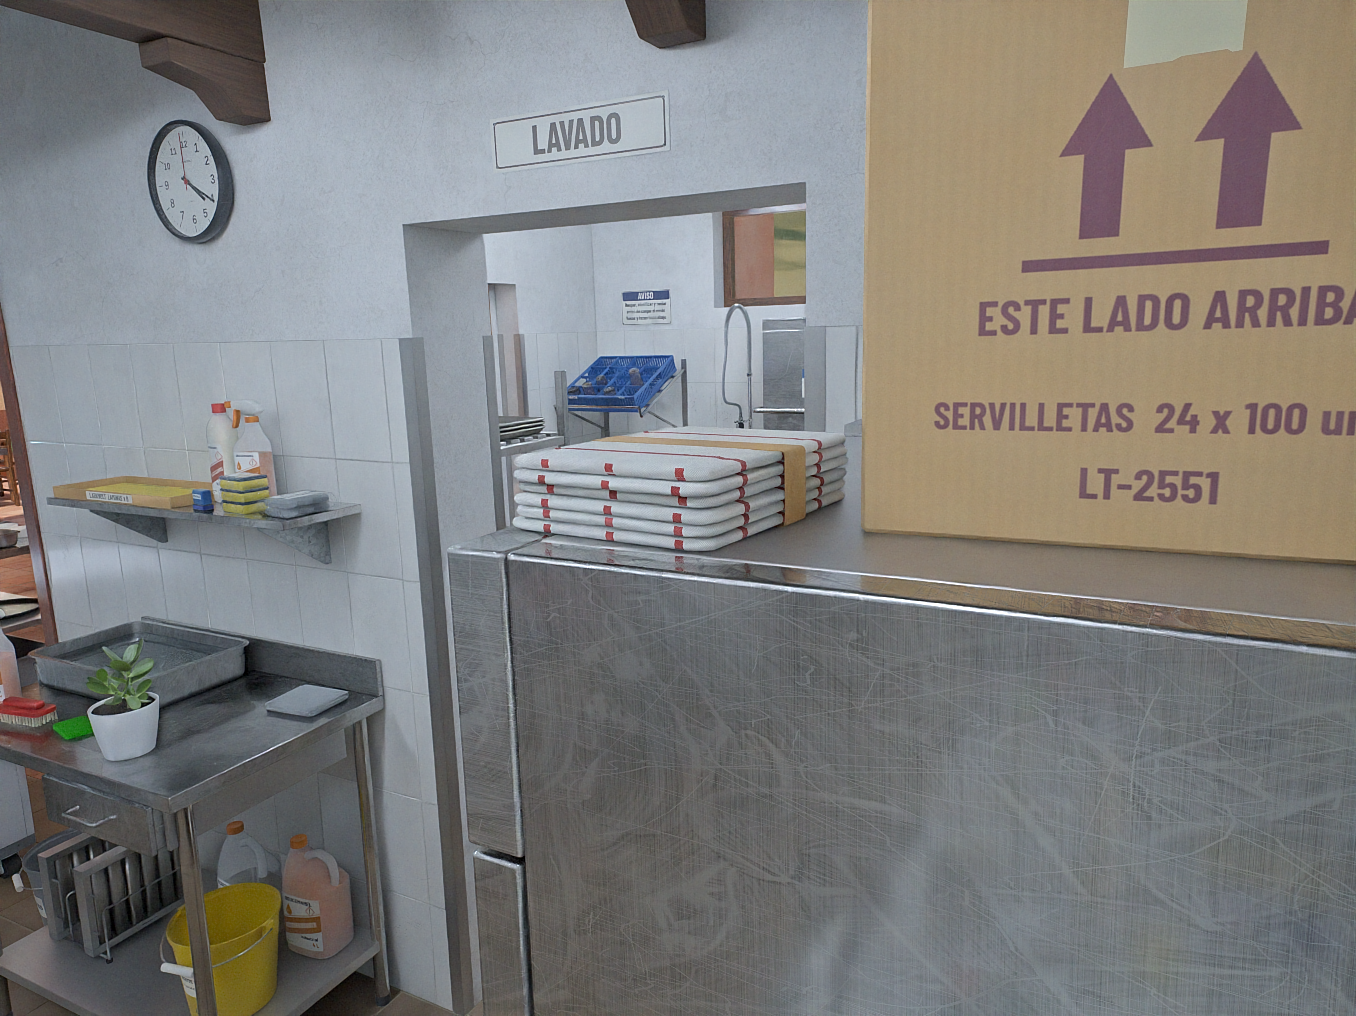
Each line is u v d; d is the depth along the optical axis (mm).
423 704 2417
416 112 2085
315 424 2421
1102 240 470
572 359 5389
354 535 2427
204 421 2631
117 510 2488
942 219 501
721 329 5191
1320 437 448
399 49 2075
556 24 1878
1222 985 387
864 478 547
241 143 2363
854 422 1166
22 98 2747
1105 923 405
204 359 2581
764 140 1716
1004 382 502
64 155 2707
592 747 525
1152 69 449
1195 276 456
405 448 2285
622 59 1823
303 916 2491
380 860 2611
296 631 2608
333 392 2368
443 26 2009
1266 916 374
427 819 2488
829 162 1666
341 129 2198
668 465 520
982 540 525
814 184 1686
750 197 1876
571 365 5384
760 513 554
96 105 2599
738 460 537
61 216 2768
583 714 523
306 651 2568
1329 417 445
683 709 490
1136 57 451
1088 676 389
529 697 541
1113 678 385
